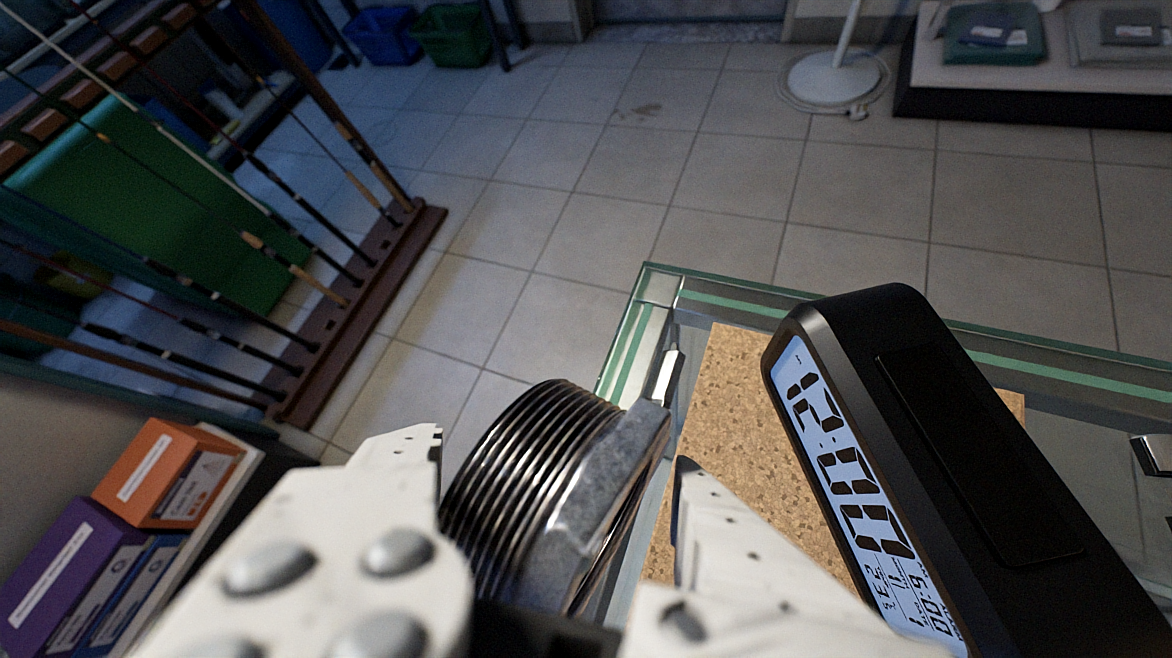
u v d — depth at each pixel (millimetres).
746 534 63
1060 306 1056
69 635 839
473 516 81
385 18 2361
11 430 857
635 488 119
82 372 1734
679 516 78
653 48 1940
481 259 1553
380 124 2136
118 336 982
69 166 1091
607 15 2081
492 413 1252
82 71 853
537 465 82
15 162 786
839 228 1294
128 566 902
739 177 1473
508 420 89
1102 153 1224
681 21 1992
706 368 230
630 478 77
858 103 1516
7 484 871
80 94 836
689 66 1822
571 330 1328
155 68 2190
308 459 1257
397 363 1413
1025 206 1199
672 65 1850
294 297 1672
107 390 956
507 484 80
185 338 1697
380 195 1862
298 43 2432
